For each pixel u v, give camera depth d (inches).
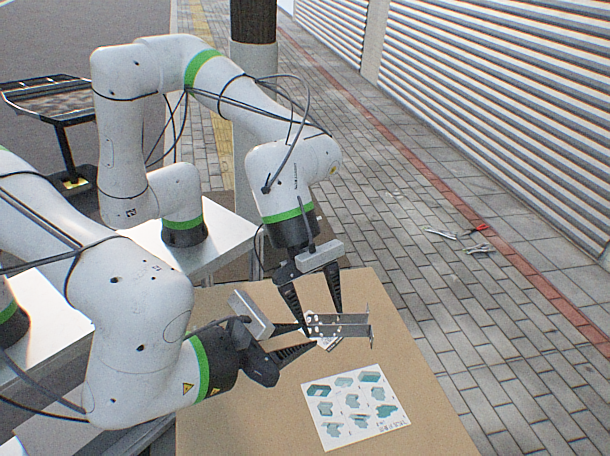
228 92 35.90
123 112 36.16
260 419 34.67
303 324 32.39
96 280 18.34
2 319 37.81
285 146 30.09
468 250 105.97
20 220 20.43
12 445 53.59
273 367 25.51
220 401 35.74
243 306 24.79
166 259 50.74
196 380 22.07
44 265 19.64
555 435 66.49
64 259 18.47
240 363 25.44
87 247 18.90
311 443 33.34
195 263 50.53
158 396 20.50
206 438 33.05
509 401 70.97
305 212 30.10
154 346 18.55
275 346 40.95
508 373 75.75
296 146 30.71
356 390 37.55
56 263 19.20
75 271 18.70
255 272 60.26
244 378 37.76
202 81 36.62
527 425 67.58
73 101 93.44
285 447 32.92
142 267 18.79
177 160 135.17
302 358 40.02
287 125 33.81
